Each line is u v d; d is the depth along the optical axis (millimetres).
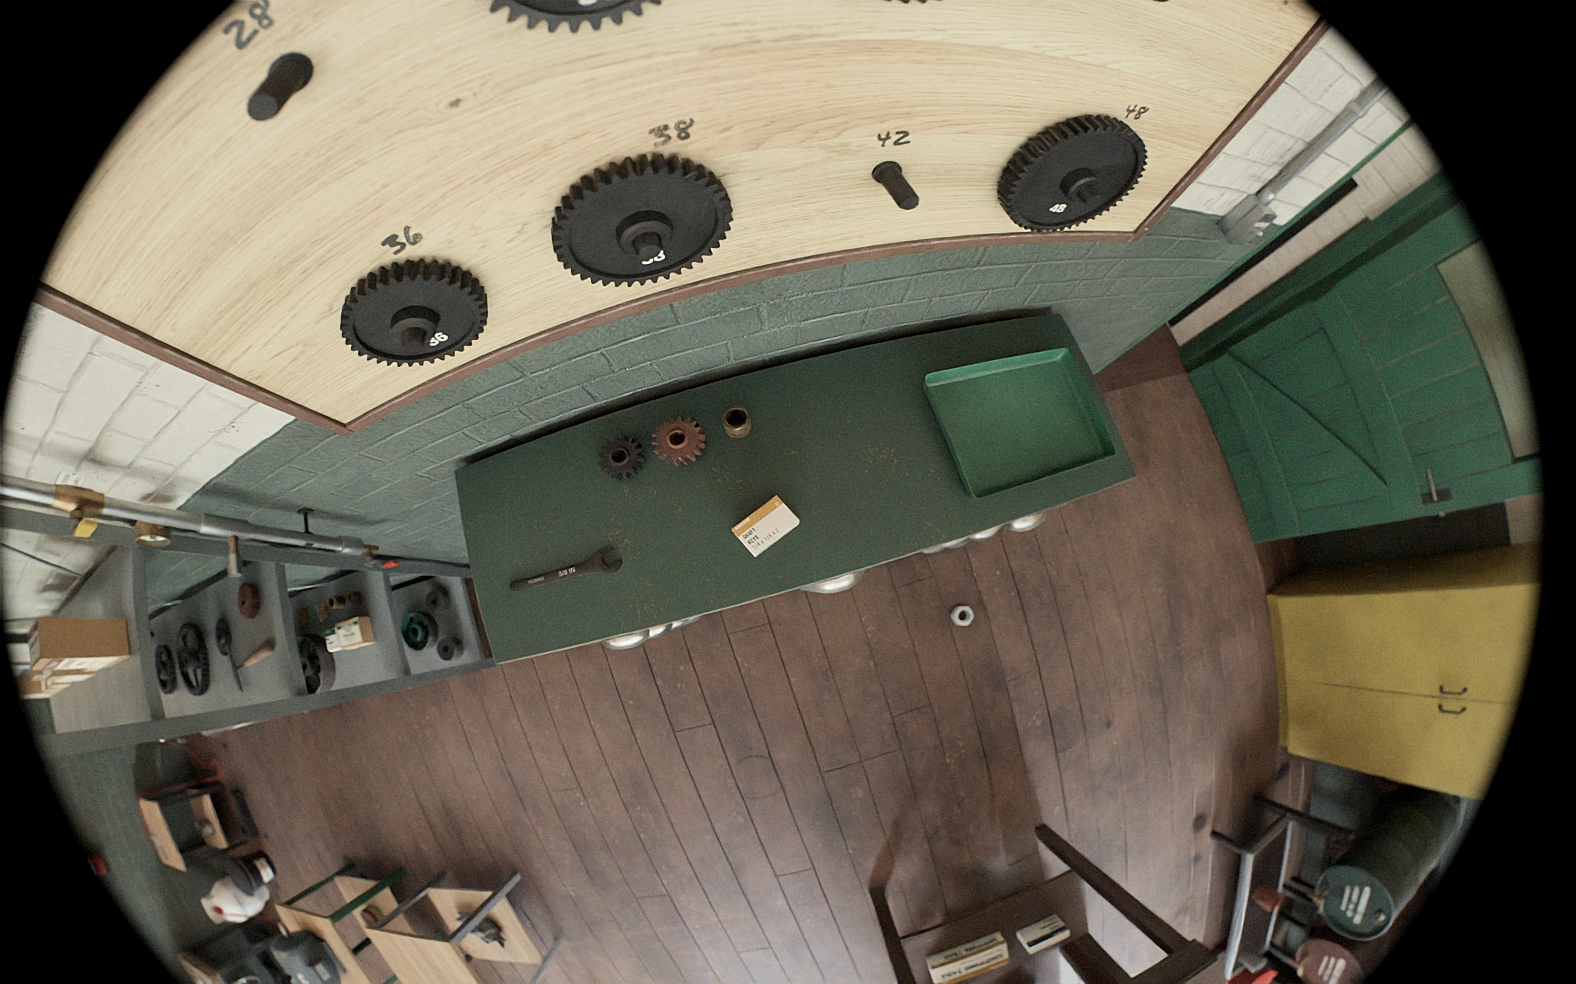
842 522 714
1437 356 462
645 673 1534
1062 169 356
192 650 637
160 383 227
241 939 963
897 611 1555
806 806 1456
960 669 1521
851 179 378
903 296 656
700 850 1430
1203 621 1515
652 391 759
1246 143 286
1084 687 1495
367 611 1056
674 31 185
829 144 326
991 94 272
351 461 588
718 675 1531
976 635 1537
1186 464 1619
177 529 458
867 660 1532
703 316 587
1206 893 1275
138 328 156
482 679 1531
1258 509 1483
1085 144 314
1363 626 932
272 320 266
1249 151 300
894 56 231
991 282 654
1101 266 636
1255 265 1088
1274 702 1433
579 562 710
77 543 273
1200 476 1610
